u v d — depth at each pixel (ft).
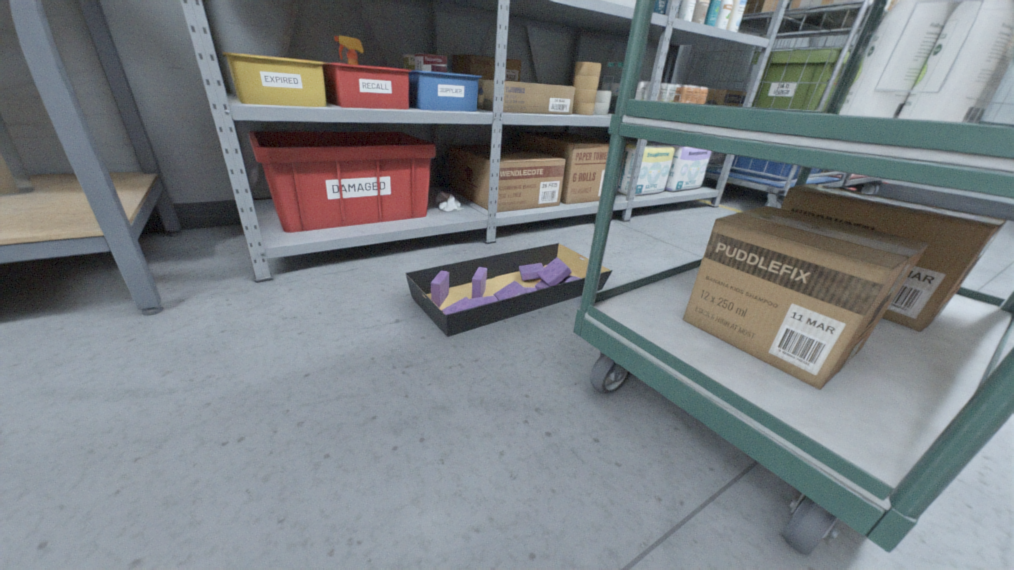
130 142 4.151
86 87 3.835
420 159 4.324
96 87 3.868
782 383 1.880
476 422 2.333
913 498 1.294
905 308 2.450
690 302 2.275
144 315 3.081
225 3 4.086
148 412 2.241
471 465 2.067
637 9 1.669
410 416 2.338
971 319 2.629
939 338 2.374
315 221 4.048
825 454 1.464
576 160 5.399
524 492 1.949
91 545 1.627
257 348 2.806
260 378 2.537
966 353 2.245
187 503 1.796
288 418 2.261
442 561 1.644
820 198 2.679
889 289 1.754
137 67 3.953
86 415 2.201
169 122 4.240
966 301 2.880
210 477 1.912
